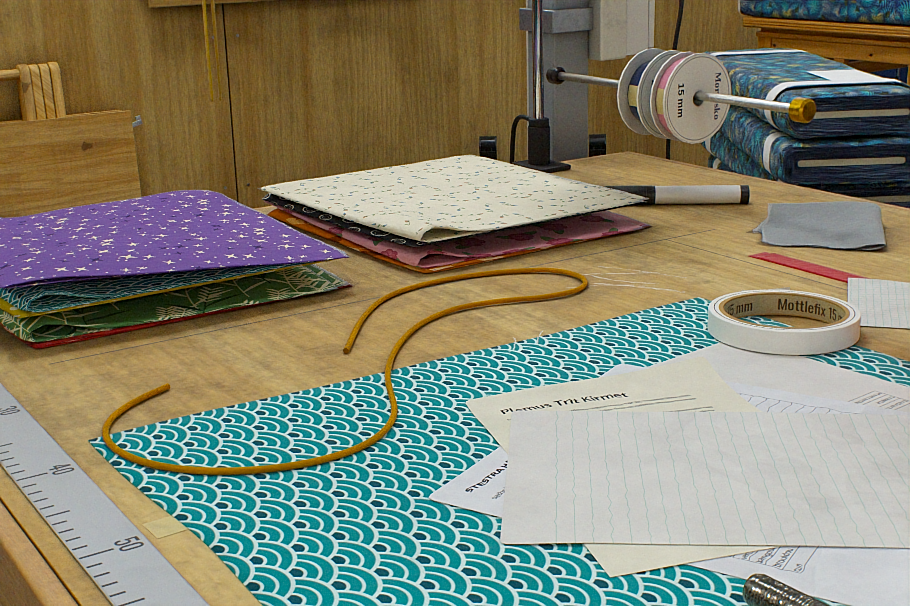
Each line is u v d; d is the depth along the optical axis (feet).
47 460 2.191
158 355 2.717
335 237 3.634
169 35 9.596
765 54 9.016
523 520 1.924
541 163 4.538
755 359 2.590
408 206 3.603
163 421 2.355
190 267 2.907
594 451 2.157
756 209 3.870
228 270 3.020
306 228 3.751
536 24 4.411
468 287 3.148
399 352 2.695
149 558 1.845
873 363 2.553
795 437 2.193
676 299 3.007
